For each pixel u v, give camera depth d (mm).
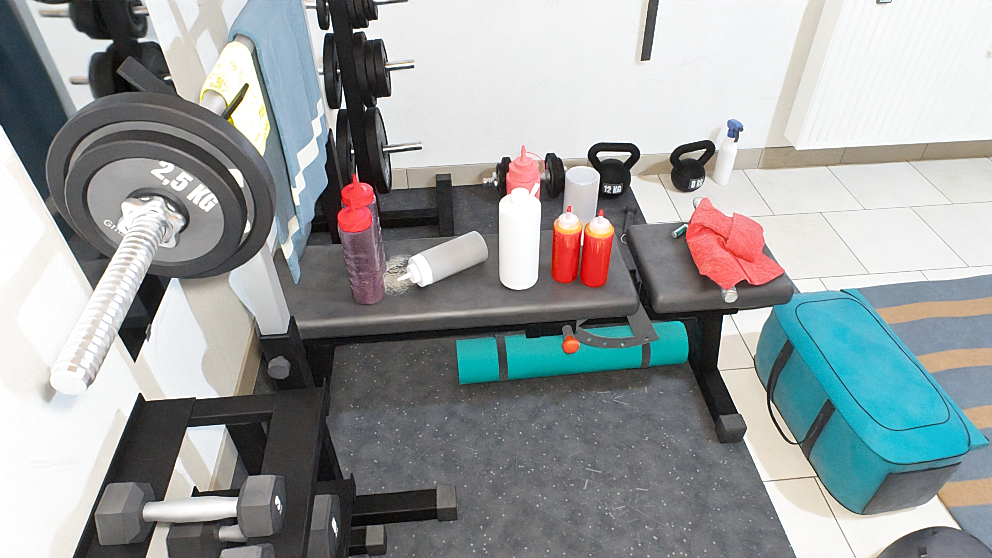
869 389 1400
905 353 1489
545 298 1356
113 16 1133
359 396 1719
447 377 1766
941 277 2071
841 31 2093
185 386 1342
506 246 1305
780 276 1403
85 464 970
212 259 686
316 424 1023
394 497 1436
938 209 2352
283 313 1020
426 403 1700
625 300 1356
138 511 848
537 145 2412
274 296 980
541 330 1499
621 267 1429
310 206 1223
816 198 2409
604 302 1353
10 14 858
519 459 1571
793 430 1590
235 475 1542
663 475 1536
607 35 2162
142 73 765
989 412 1663
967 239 2218
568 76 2244
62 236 943
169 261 686
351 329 1325
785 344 1578
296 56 1188
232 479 1534
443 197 2317
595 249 1309
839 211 2349
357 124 1993
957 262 2126
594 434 1624
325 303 1348
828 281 2060
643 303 1525
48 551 870
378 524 1439
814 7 2165
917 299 1975
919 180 2497
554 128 2372
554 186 2310
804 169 2561
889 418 1348
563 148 2431
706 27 2176
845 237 2230
